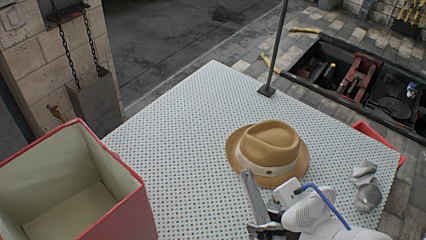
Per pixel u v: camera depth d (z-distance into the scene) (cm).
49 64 114.6
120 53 272.3
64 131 65.5
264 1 372.1
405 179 178.9
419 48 310.0
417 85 262.7
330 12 360.8
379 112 224.2
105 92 135.2
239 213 81.0
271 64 108.6
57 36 111.6
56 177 70.2
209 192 85.6
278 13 347.2
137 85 238.6
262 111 111.0
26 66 106.0
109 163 64.6
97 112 136.8
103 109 139.3
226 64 263.6
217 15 335.2
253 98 116.1
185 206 82.1
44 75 115.0
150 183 87.0
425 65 283.5
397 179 178.9
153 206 81.6
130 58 266.5
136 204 55.9
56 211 74.0
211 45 286.2
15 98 128.4
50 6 102.1
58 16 101.9
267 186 86.4
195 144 98.5
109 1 361.0
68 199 77.9
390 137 206.1
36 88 114.4
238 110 110.9
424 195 169.8
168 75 249.3
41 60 110.5
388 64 277.3
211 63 132.3
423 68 278.8
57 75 120.5
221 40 293.8
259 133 89.7
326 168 92.8
